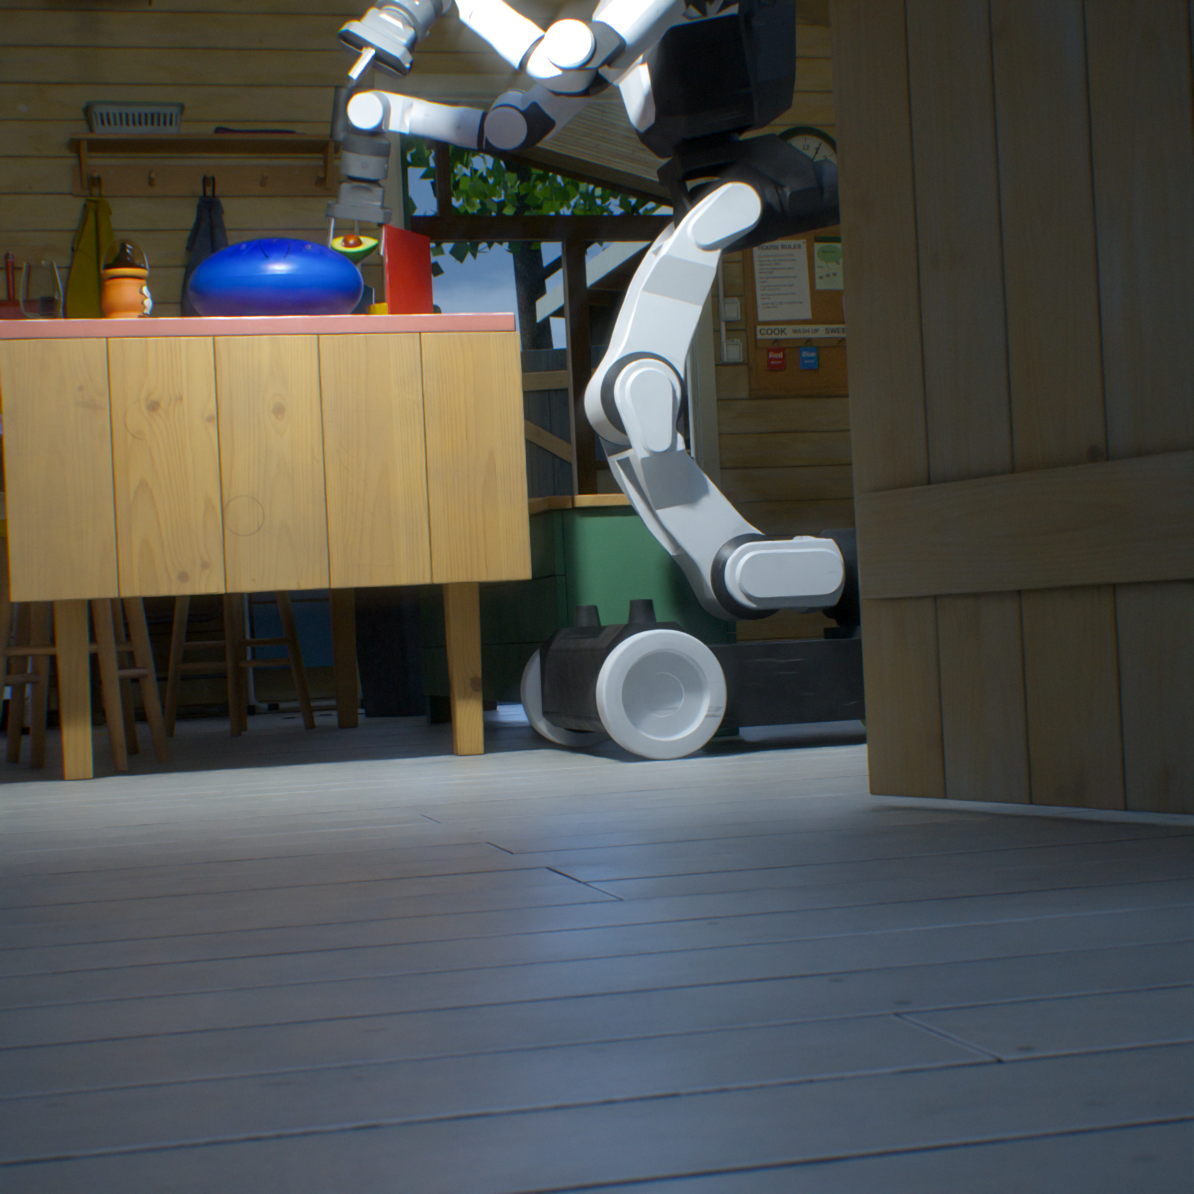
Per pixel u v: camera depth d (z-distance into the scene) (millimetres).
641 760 3410
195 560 3576
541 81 3465
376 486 3650
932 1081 940
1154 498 1938
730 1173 807
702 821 2271
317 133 7119
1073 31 2033
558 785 2936
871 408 2320
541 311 14830
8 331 3547
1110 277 2003
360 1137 888
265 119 7080
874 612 2329
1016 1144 822
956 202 2187
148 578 3558
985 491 2135
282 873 1958
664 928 1469
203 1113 950
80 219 6933
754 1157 822
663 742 3375
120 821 2682
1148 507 1945
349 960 1393
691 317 3653
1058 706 2086
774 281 7469
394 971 1337
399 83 7174
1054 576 2054
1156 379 1958
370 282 7150
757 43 3644
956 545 2176
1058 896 1531
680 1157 827
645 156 9559
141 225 6978
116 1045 1129
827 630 3808
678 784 2836
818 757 3260
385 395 3657
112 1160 870
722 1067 993
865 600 2342
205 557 3580
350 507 3639
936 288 2220
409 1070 1023
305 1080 1011
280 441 3614
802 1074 968
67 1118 954
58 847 2356
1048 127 2067
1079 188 2034
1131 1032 1028
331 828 2424
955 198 2188
